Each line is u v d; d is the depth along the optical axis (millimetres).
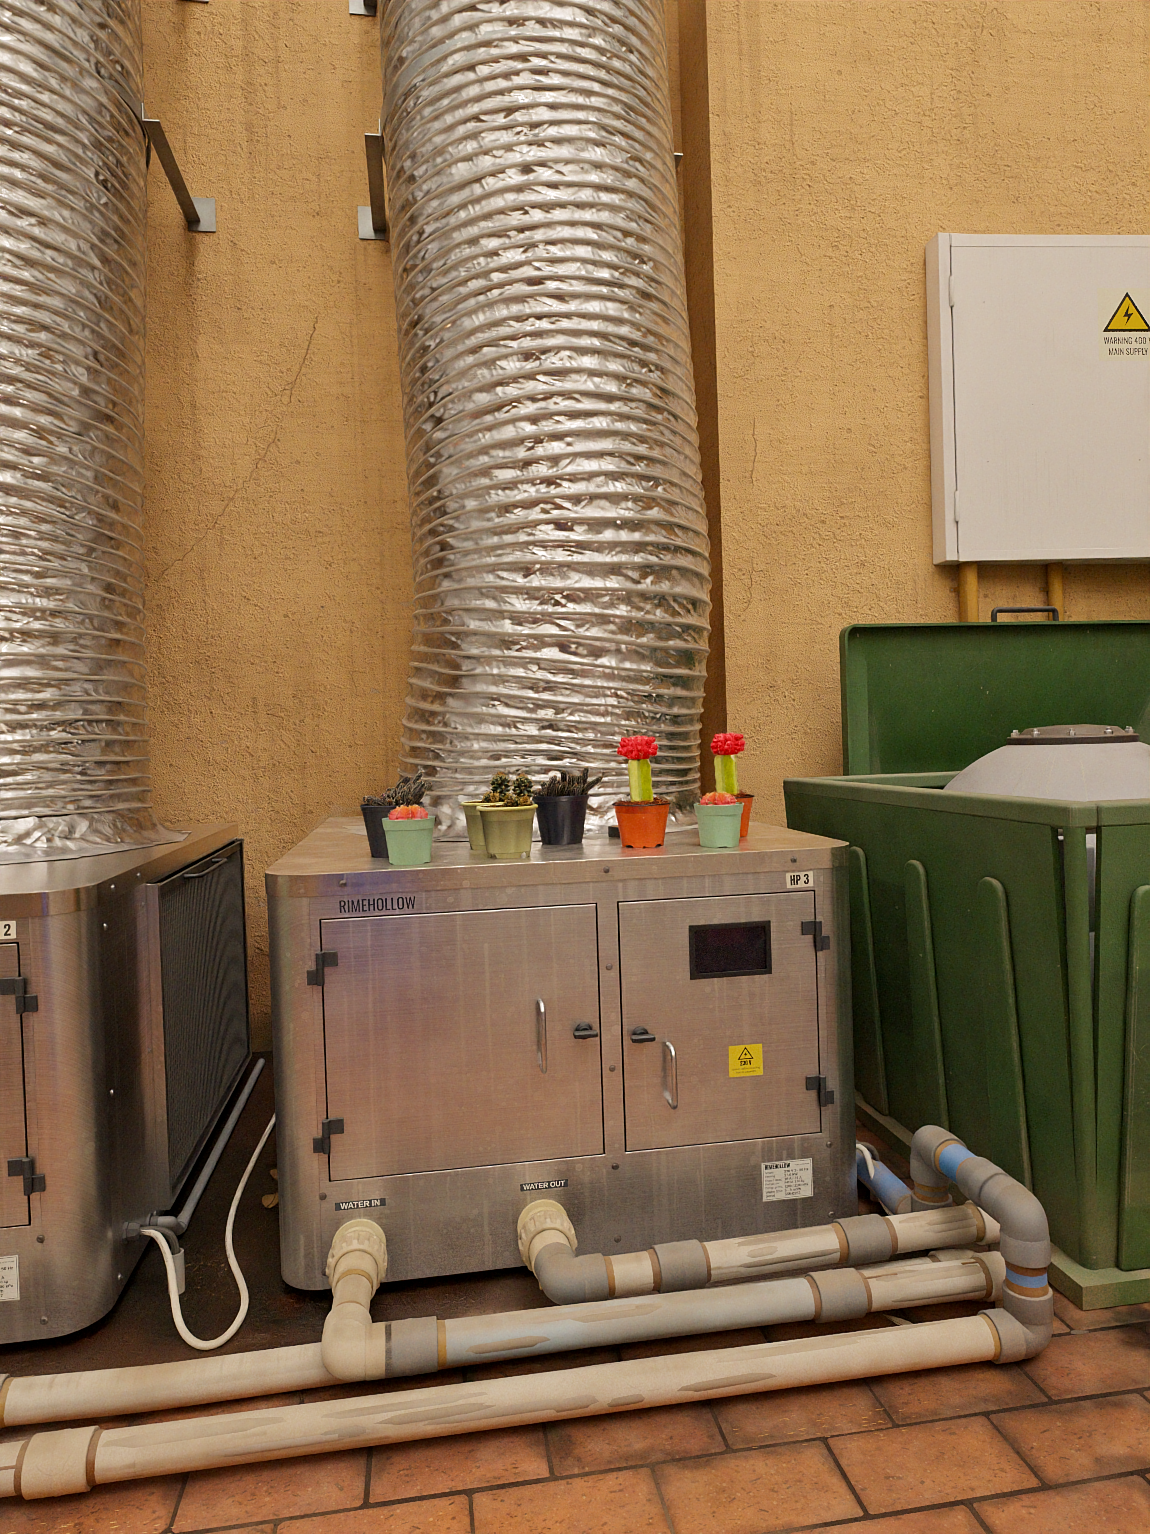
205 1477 1108
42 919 1337
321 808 2687
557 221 1962
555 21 2006
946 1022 1740
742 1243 1366
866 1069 2052
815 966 1556
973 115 2685
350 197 2679
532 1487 1079
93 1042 1387
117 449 2043
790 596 2619
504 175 1980
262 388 2649
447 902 1464
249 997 2488
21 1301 1337
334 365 2678
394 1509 1054
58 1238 1347
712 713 2721
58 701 1874
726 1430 1158
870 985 1997
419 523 2105
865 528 2650
